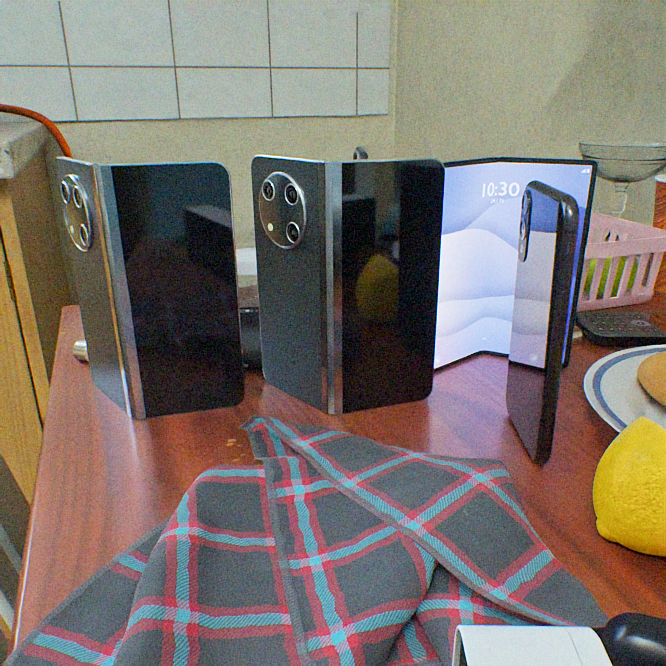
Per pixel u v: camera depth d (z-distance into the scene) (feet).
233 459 1.161
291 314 1.316
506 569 0.827
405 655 0.749
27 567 0.899
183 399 1.313
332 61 4.411
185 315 1.248
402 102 4.589
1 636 1.259
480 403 1.363
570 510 1.012
